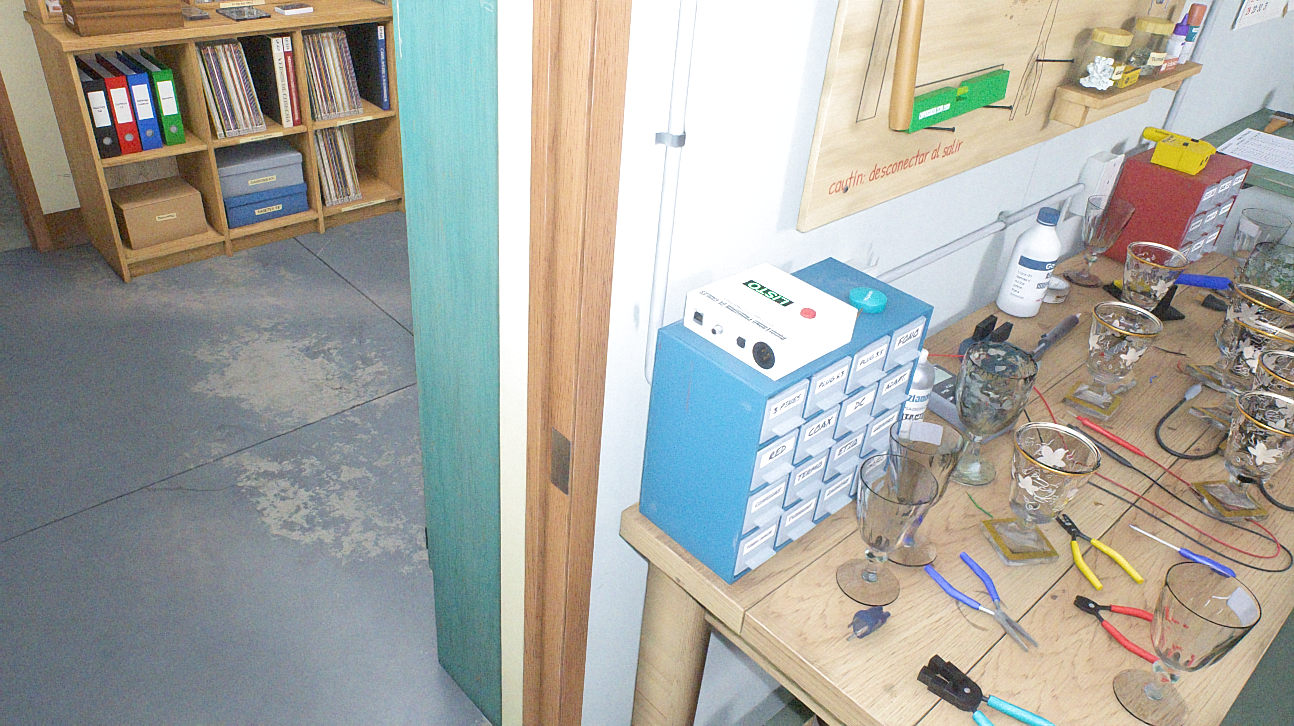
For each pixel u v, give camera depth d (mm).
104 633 1965
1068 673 954
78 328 2915
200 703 1845
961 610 1015
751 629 990
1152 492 1217
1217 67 2001
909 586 1039
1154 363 1501
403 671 1948
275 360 2857
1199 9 1547
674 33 843
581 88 807
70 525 2215
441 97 1229
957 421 1295
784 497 1017
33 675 1867
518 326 1041
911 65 1004
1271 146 2143
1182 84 1872
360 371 2846
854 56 1001
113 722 1795
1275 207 2667
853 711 909
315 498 2362
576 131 832
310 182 3504
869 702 904
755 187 1037
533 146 869
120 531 2212
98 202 3072
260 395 2703
